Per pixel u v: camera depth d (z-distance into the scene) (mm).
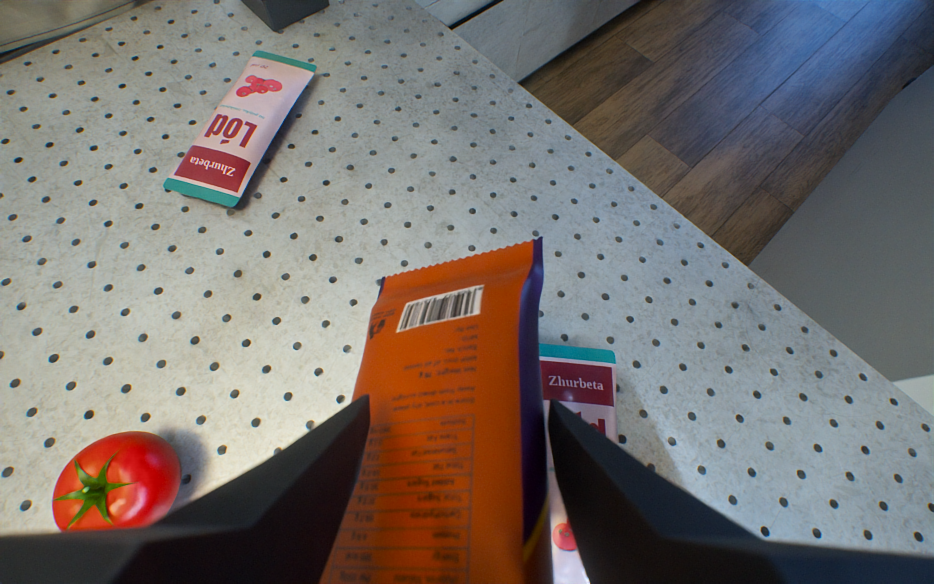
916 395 383
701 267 345
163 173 344
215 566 58
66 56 385
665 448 288
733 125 1502
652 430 292
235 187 327
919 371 376
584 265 338
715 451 289
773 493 281
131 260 313
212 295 307
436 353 134
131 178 340
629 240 351
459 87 404
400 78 403
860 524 278
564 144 386
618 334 317
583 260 340
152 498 224
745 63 1635
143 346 290
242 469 265
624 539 77
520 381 119
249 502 71
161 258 316
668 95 1538
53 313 294
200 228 329
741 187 1395
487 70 416
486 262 170
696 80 1579
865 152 1248
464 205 353
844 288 631
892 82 1652
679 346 317
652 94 1534
